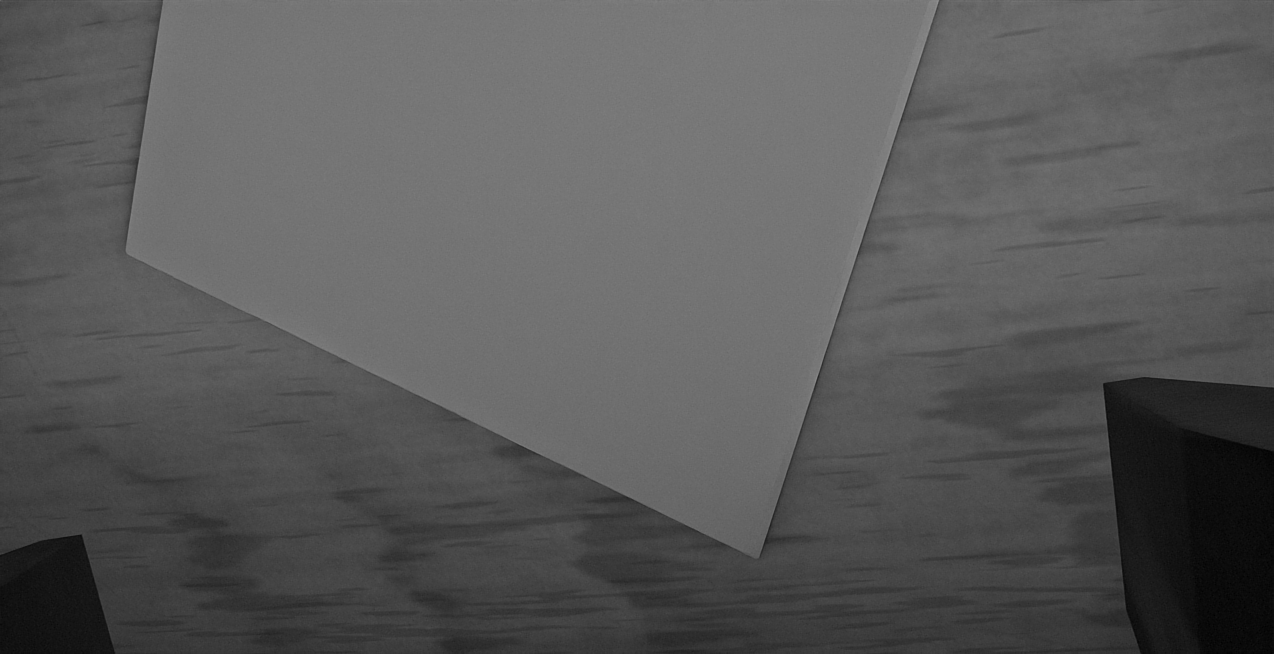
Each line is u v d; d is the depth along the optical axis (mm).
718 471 244
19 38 263
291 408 266
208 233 260
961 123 220
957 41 217
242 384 268
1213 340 218
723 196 232
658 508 249
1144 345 221
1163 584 95
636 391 244
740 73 226
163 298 268
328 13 243
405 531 266
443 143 243
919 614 242
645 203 236
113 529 285
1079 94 214
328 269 255
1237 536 83
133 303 270
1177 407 91
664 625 256
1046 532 232
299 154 251
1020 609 236
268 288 260
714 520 246
